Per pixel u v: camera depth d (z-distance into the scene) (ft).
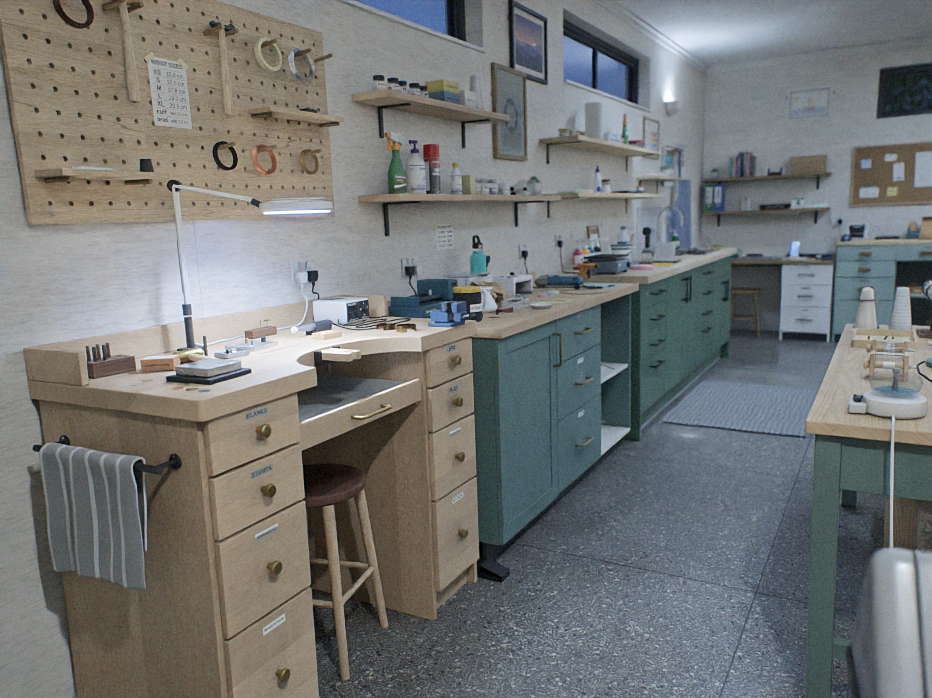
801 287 22.634
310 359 6.582
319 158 8.330
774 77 23.800
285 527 5.700
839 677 6.753
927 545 7.386
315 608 8.198
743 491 11.112
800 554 9.086
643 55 18.953
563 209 14.855
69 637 6.200
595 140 14.046
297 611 5.878
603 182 15.655
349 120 8.919
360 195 9.102
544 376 9.694
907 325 9.625
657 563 8.953
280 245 8.025
